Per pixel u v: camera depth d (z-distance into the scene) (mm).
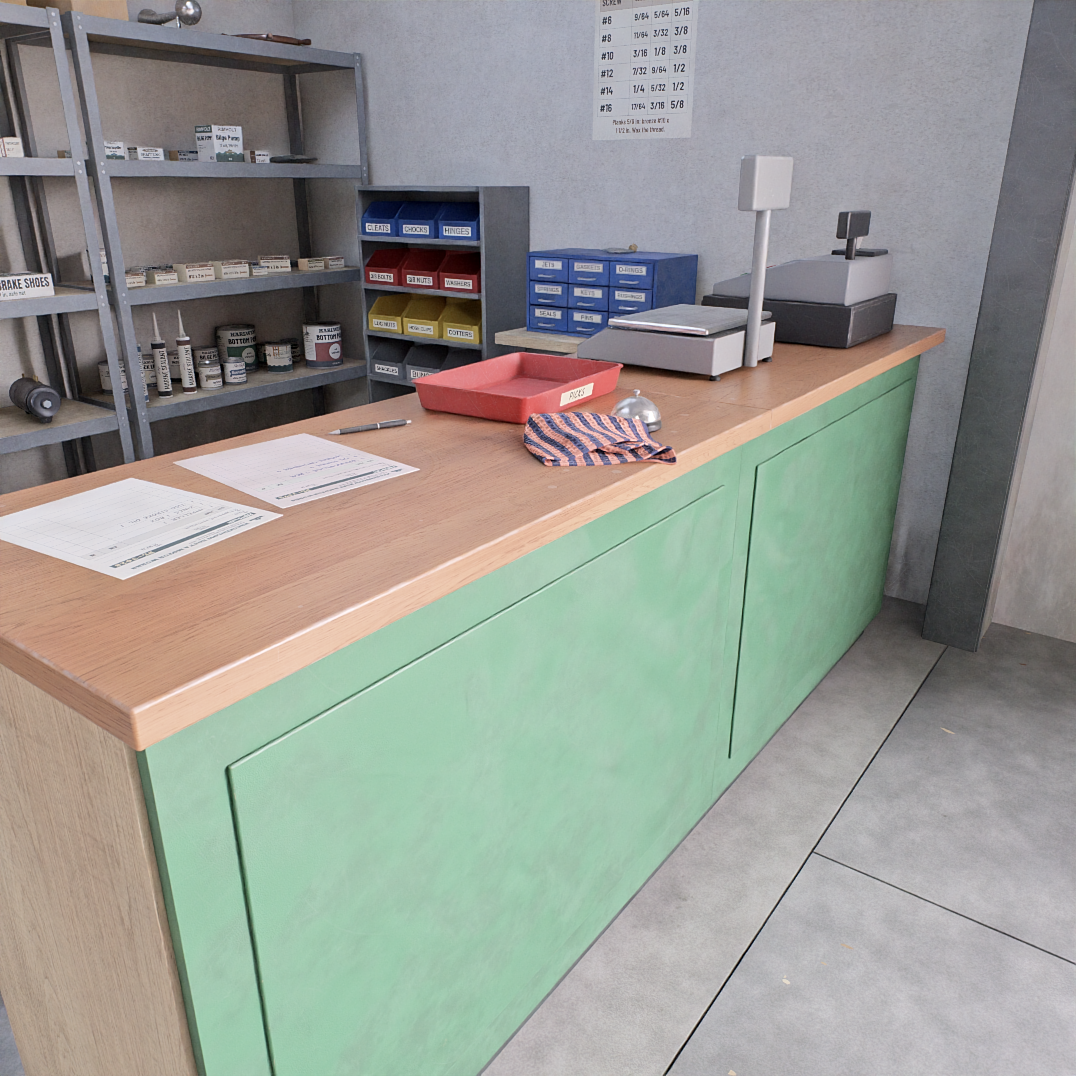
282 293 4229
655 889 1810
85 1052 1086
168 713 698
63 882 947
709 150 3022
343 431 1403
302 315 4349
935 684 2554
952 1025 1519
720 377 1831
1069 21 2146
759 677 1969
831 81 2734
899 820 2008
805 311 2166
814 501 2009
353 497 1127
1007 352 2432
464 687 1083
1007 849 1921
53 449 3528
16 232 3250
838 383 1826
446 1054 1240
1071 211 2378
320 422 1478
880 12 2603
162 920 822
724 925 1722
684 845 1930
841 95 2729
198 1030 864
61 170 2896
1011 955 1657
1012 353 2426
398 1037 1135
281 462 1264
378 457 1288
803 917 1742
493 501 1114
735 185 3004
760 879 1836
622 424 1366
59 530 1016
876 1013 1541
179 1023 866
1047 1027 1516
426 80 3629
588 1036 1497
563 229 3451
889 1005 1556
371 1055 1096
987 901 1782
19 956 1137
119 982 933
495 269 3426
